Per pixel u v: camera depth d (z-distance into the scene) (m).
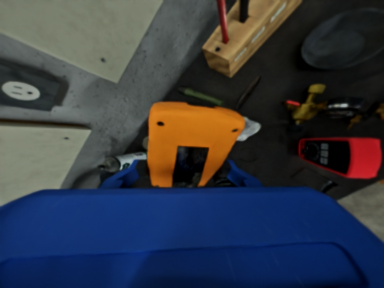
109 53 0.248
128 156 0.448
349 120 0.307
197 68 0.428
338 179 0.336
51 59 0.228
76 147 0.382
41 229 0.057
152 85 0.434
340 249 0.058
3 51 0.189
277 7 0.264
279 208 0.073
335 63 0.297
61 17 0.177
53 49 0.196
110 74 0.281
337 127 0.322
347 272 0.051
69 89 0.282
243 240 0.057
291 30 0.328
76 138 0.356
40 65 0.224
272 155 0.384
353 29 0.279
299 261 0.053
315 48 0.306
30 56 0.209
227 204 0.073
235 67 0.357
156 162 0.104
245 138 0.397
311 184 0.355
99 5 0.192
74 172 0.527
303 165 0.359
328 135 0.331
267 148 0.386
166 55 0.377
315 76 0.324
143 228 0.059
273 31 0.337
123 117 0.463
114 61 0.266
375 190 0.920
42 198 0.070
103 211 0.066
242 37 0.286
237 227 0.062
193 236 0.058
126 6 0.212
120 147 0.609
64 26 0.185
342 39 0.288
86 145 0.451
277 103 0.361
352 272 0.051
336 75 0.310
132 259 0.051
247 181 0.101
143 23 0.247
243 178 0.108
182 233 0.058
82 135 0.361
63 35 0.192
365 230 0.064
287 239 0.059
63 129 0.310
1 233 0.054
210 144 0.091
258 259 0.053
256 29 0.278
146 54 0.335
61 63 0.240
